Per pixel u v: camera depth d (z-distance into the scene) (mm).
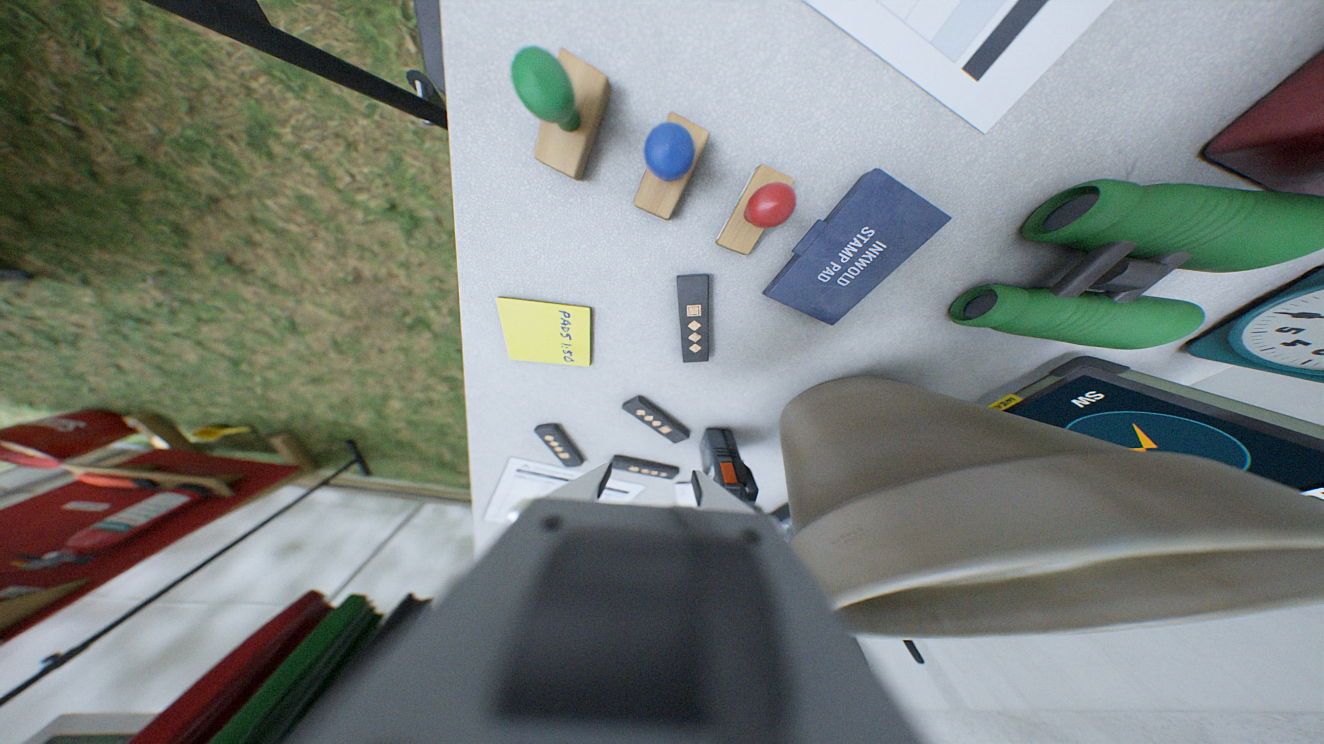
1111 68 150
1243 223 159
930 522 121
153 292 896
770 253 211
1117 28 141
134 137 662
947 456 147
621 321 248
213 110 633
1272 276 225
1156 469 110
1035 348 269
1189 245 171
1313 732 241
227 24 188
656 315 244
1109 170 179
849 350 269
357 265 857
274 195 739
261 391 1198
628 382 295
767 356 274
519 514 83
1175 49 146
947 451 150
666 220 191
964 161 175
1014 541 102
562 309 233
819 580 150
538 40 142
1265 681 263
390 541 1426
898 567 119
